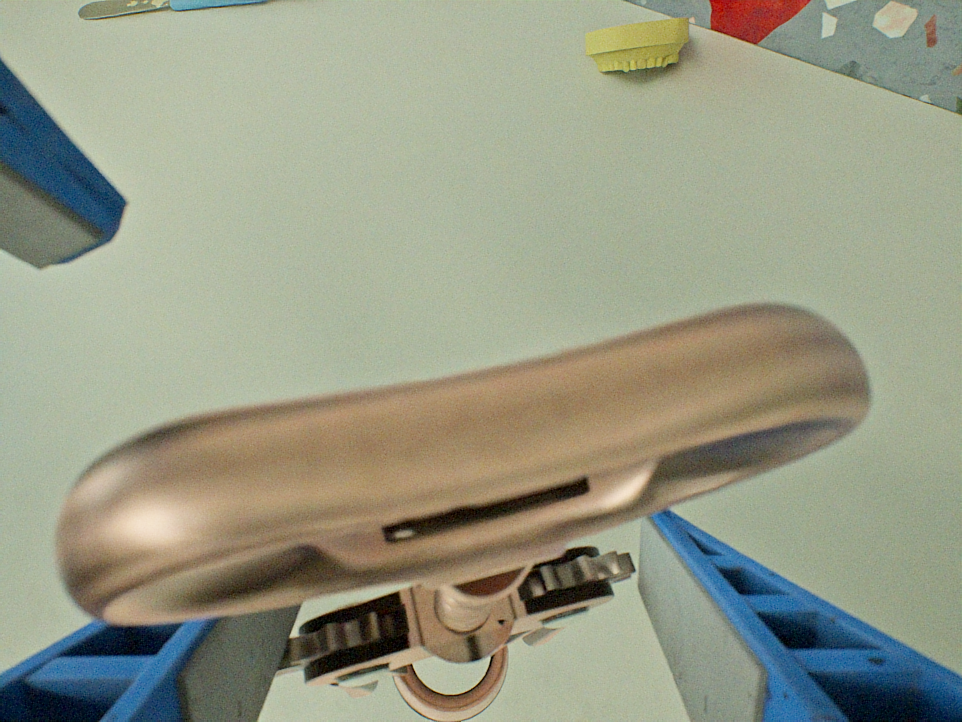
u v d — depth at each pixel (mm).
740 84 460
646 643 318
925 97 430
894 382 356
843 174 417
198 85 536
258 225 463
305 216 461
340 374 403
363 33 536
